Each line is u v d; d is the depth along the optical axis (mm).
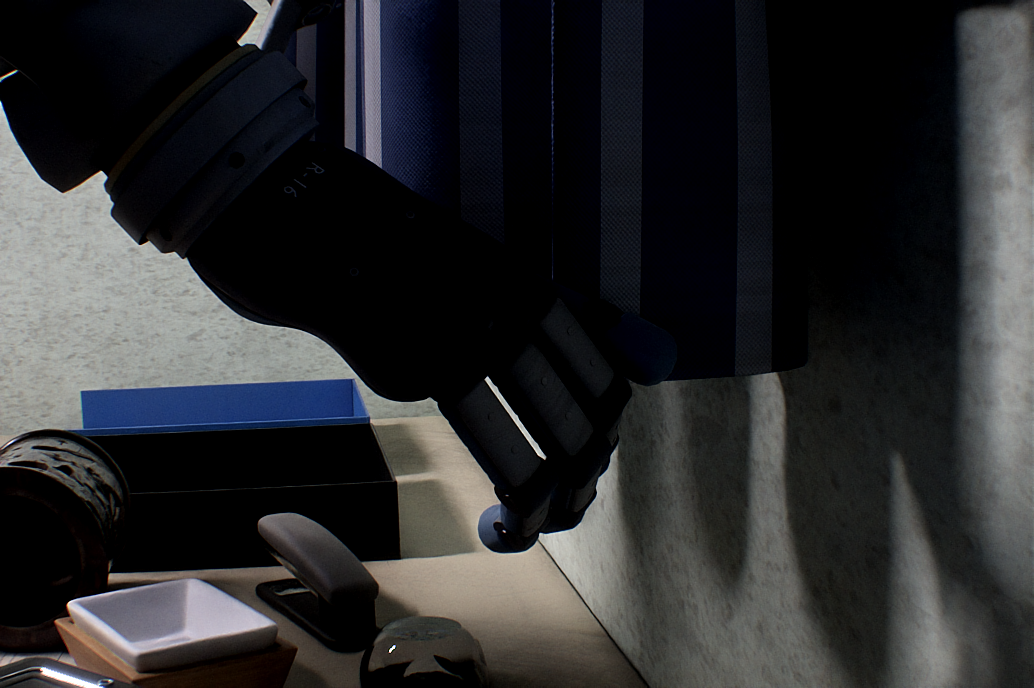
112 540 902
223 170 370
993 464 393
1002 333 386
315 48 744
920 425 442
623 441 840
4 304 1617
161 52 360
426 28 468
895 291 457
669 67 431
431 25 467
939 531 429
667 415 741
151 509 1034
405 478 1355
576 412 393
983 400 399
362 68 499
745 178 446
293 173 385
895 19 443
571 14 423
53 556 989
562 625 904
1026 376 373
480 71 466
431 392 376
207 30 380
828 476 522
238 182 373
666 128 434
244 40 1636
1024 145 367
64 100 356
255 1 1634
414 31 470
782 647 576
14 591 906
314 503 1055
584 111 427
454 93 468
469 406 374
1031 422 371
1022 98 366
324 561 885
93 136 367
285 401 1584
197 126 365
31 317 1624
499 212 472
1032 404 370
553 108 425
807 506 544
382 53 480
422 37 468
